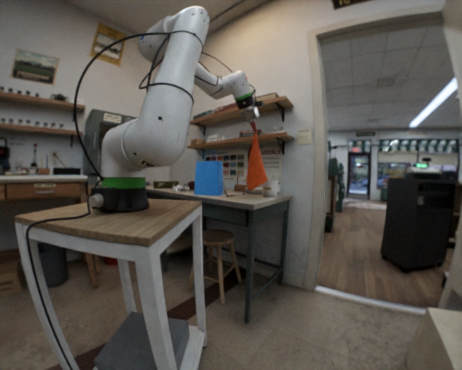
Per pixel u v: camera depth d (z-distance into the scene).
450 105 3.028
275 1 1.268
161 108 0.330
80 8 1.095
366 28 0.891
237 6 1.406
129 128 0.357
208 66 1.833
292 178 1.292
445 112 3.468
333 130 7.369
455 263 0.642
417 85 2.736
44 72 1.011
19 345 0.400
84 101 1.365
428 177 1.677
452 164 4.502
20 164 0.963
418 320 0.672
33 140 1.037
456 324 0.337
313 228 1.180
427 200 1.424
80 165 1.406
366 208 4.632
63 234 0.260
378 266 1.410
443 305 0.615
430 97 3.011
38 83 0.992
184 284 1.264
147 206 0.483
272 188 1.069
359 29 0.919
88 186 1.162
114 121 1.282
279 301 1.086
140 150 0.337
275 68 1.331
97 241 0.260
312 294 1.136
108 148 0.391
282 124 1.325
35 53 0.905
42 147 1.106
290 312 0.968
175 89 0.346
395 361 0.486
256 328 0.847
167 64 0.355
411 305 0.810
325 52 2.503
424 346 0.389
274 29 1.305
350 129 6.902
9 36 0.688
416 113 4.077
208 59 1.834
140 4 1.262
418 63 2.099
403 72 2.482
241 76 0.786
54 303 0.752
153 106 0.328
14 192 0.630
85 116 1.397
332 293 1.118
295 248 1.281
